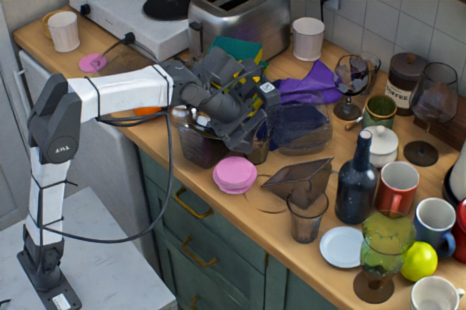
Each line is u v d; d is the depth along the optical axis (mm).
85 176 1900
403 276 1132
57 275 1209
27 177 2156
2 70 1842
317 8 1647
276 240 1209
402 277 1131
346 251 1175
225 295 1640
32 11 1810
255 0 1490
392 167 1226
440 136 1385
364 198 1163
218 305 1748
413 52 1465
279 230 1227
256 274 1416
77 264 1269
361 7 1521
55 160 1001
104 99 1013
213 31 1464
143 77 1058
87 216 1362
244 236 1359
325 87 1490
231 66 1141
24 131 2023
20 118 1981
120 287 1226
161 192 1600
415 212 1126
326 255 1161
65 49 1691
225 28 1448
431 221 1187
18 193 2162
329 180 1316
